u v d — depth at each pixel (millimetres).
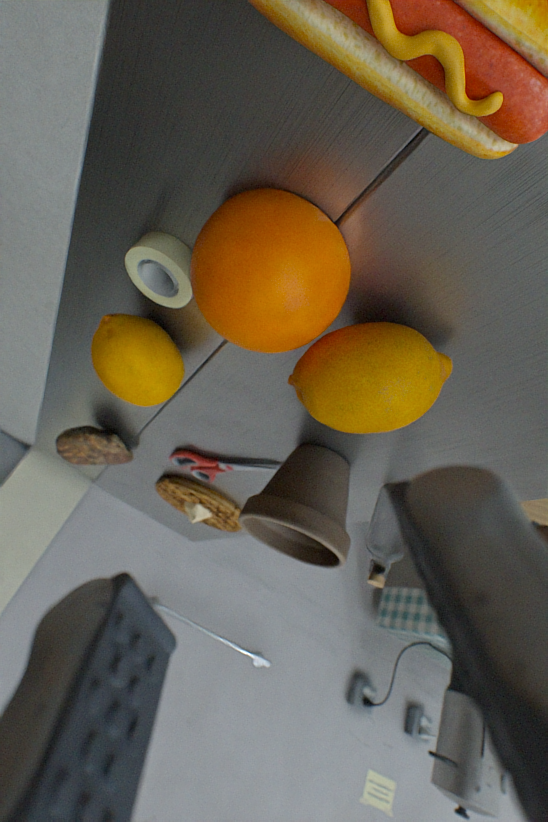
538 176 194
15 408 806
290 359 368
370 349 252
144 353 363
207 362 424
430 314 275
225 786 1496
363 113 202
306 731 1685
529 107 138
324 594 1914
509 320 256
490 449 356
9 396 763
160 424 591
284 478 434
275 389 412
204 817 1438
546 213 204
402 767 1823
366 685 1821
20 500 934
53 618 57
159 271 340
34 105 270
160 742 1449
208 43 205
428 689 2007
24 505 934
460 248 234
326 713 1745
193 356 424
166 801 1404
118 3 206
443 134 159
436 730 1957
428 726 1896
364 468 464
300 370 277
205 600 1667
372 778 1746
